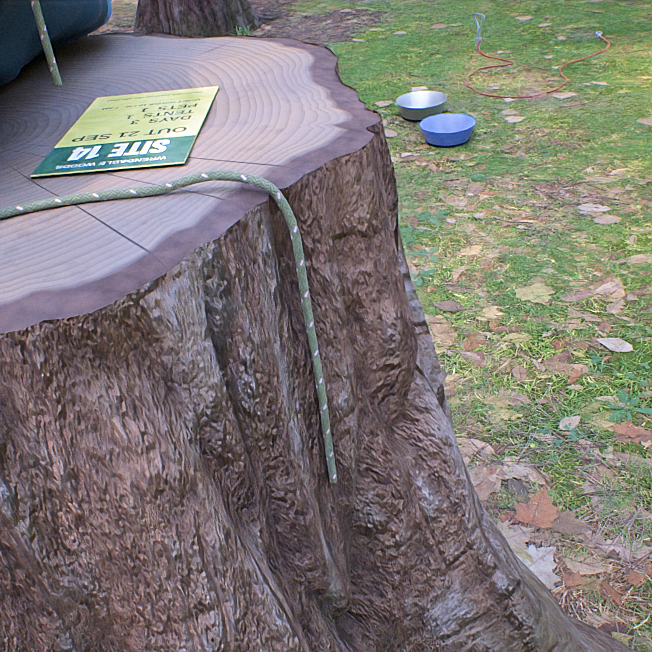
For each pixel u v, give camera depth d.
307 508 0.482
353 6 4.203
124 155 0.468
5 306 0.333
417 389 0.596
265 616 0.444
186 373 0.380
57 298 0.335
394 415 0.579
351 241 0.481
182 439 0.388
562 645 0.792
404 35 3.568
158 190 0.411
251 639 0.437
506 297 1.641
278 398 0.437
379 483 0.576
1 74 0.603
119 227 0.388
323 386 0.478
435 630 0.690
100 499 0.366
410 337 0.541
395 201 0.525
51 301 0.333
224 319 0.398
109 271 0.350
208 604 0.413
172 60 0.661
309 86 0.553
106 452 0.360
